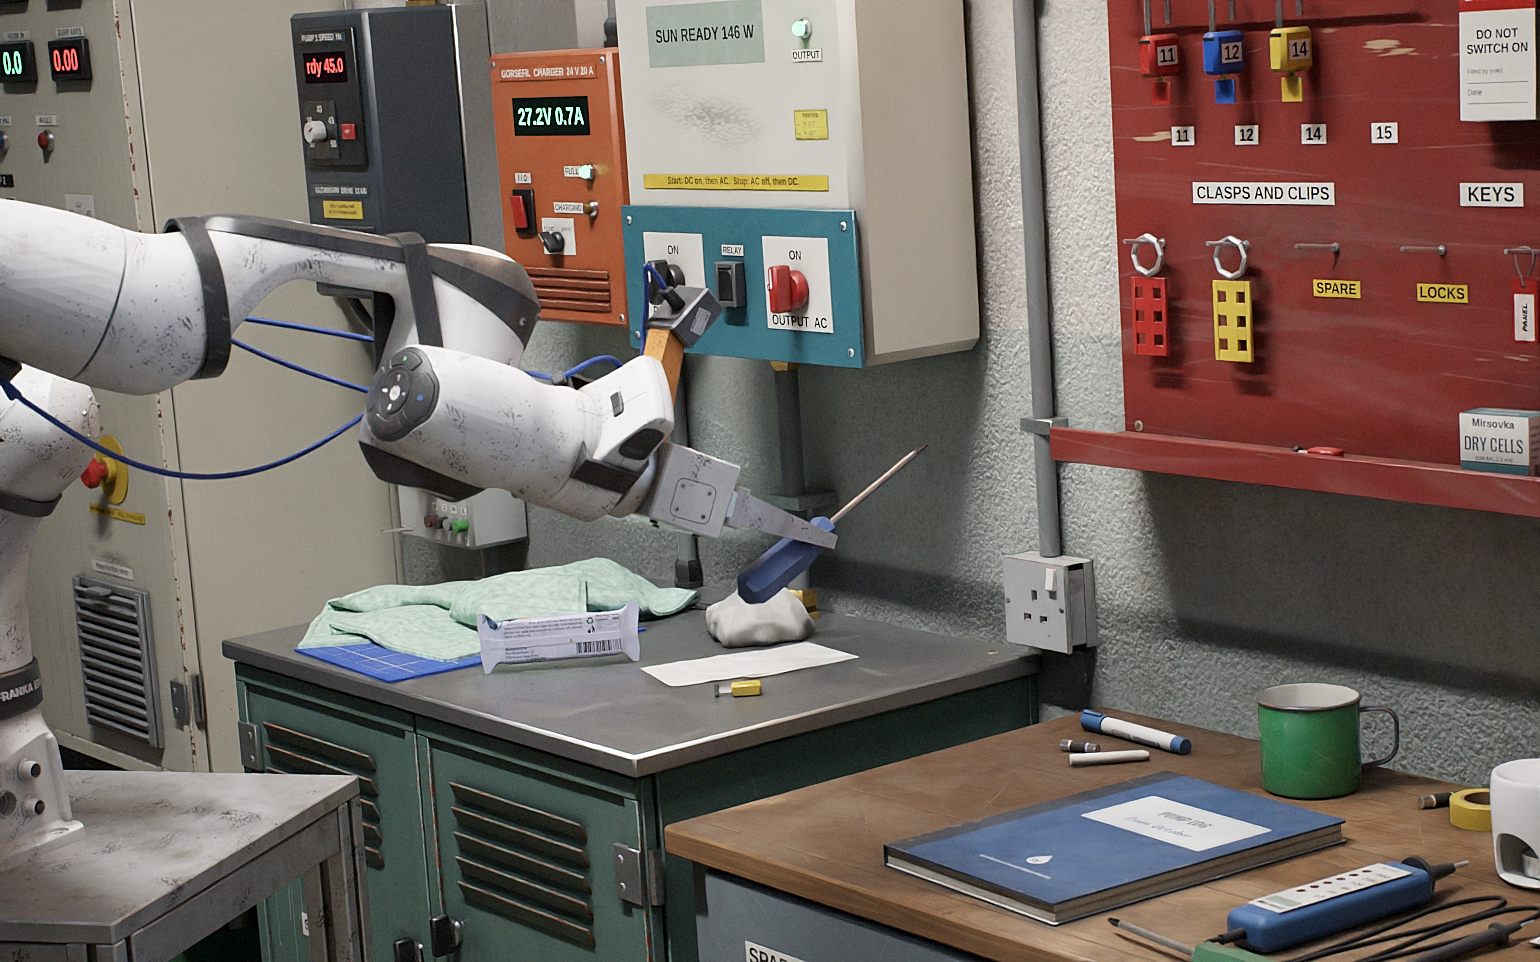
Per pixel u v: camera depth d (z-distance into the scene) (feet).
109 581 12.190
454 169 11.064
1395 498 7.408
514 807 8.747
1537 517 7.068
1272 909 6.576
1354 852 7.271
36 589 12.818
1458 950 6.430
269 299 11.789
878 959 7.231
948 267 8.937
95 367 6.272
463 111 11.067
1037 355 8.824
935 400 9.343
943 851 7.290
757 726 8.422
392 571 12.263
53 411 7.225
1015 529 9.127
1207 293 8.246
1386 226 7.694
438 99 10.993
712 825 7.869
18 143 12.224
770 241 9.019
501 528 11.360
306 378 11.926
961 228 8.956
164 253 6.325
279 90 11.737
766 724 8.442
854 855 7.505
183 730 11.798
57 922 6.776
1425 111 7.536
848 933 7.315
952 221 8.931
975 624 9.355
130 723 12.115
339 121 10.991
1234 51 7.930
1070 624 8.819
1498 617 7.655
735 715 8.552
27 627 7.486
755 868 7.576
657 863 8.242
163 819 7.605
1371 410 7.830
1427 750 7.919
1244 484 8.307
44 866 7.243
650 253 9.549
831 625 9.720
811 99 8.781
